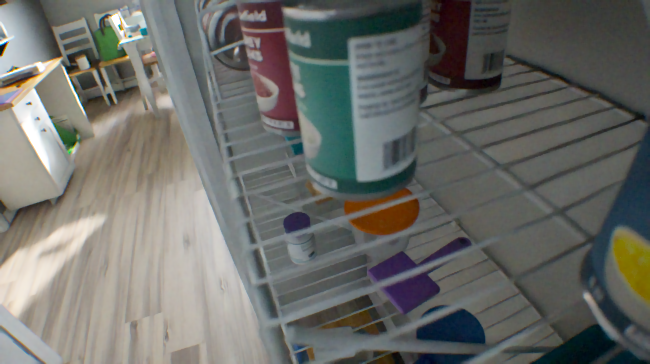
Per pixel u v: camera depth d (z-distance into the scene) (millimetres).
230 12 326
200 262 1658
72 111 2826
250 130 882
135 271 1648
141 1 639
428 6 264
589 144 332
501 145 468
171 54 703
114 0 3452
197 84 762
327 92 175
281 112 276
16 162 1945
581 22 298
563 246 403
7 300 1547
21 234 1973
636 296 112
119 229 1917
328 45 159
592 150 331
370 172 201
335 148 195
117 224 1955
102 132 3053
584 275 146
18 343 1052
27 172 2006
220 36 336
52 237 1919
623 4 251
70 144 2825
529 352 324
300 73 181
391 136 190
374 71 165
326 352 439
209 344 1307
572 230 181
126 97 3745
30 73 2180
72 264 1723
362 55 160
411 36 164
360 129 184
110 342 1337
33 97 2049
